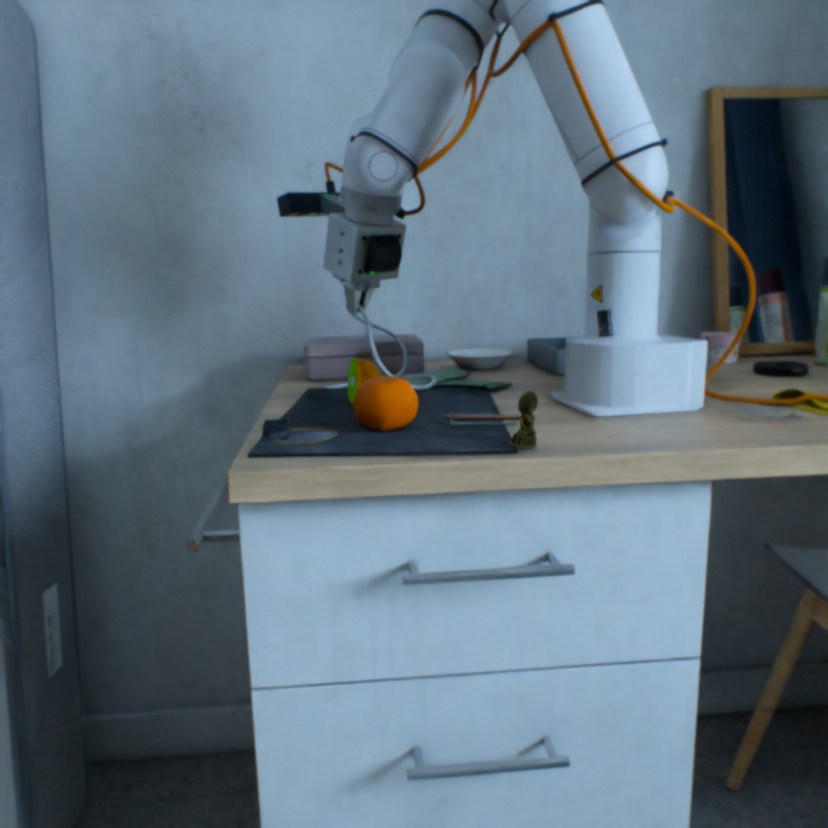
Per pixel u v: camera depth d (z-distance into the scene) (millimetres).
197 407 1244
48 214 1160
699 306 1291
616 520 656
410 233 1219
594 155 665
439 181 1206
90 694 1331
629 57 1195
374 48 1156
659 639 684
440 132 784
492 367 1125
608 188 671
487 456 613
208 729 1350
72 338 1202
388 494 599
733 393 880
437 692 674
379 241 865
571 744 698
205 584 1309
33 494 1016
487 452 619
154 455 1253
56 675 1072
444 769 650
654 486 652
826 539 1409
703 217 758
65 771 1090
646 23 1187
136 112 1142
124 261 1185
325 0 1135
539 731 692
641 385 767
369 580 645
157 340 1215
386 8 1146
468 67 799
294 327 1232
